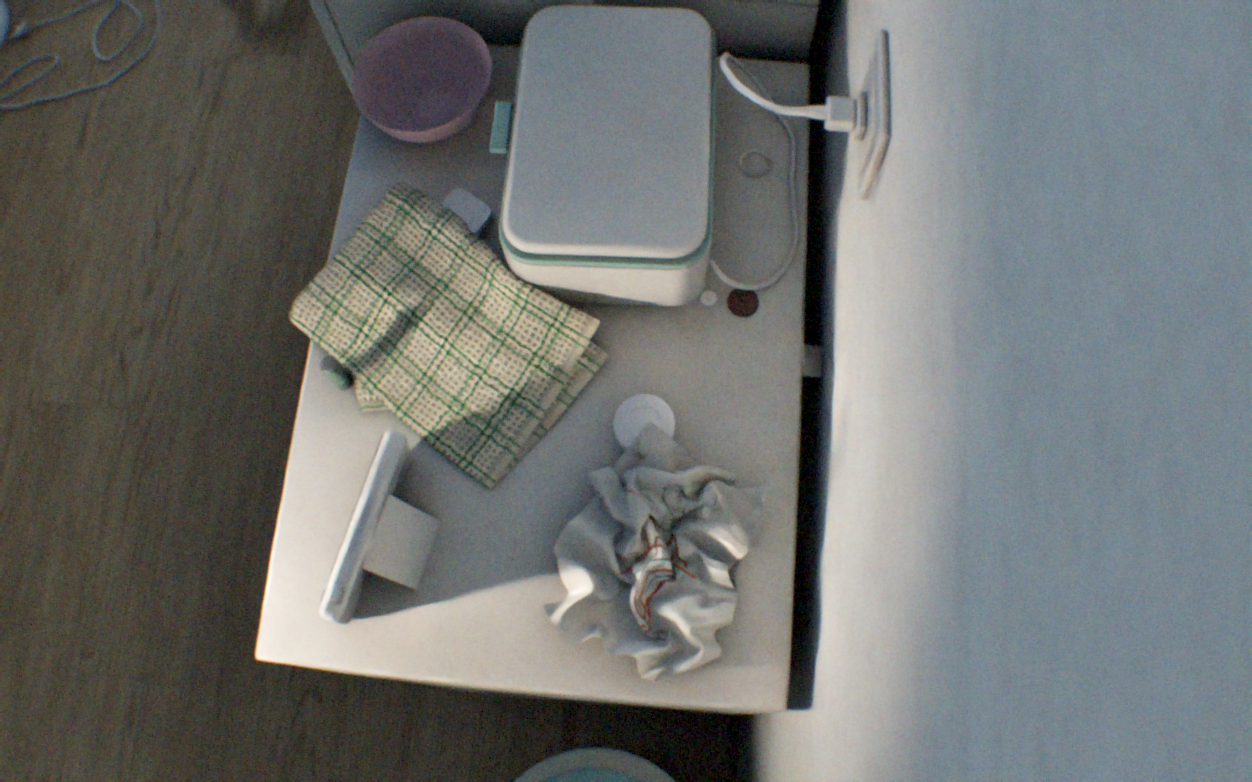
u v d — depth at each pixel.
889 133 0.619
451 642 0.779
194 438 1.669
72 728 1.513
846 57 0.842
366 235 0.857
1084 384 0.287
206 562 1.601
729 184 0.904
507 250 0.789
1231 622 0.193
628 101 0.813
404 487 0.819
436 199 0.904
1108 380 0.269
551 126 0.806
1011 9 0.375
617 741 1.509
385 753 1.504
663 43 0.831
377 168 0.915
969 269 0.422
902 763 0.464
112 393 1.697
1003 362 0.367
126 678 1.540
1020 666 0.319
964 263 0.431
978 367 0.400
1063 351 0.306
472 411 0.832
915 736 0.445
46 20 1.964
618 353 0.854
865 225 0.699
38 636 1.561
